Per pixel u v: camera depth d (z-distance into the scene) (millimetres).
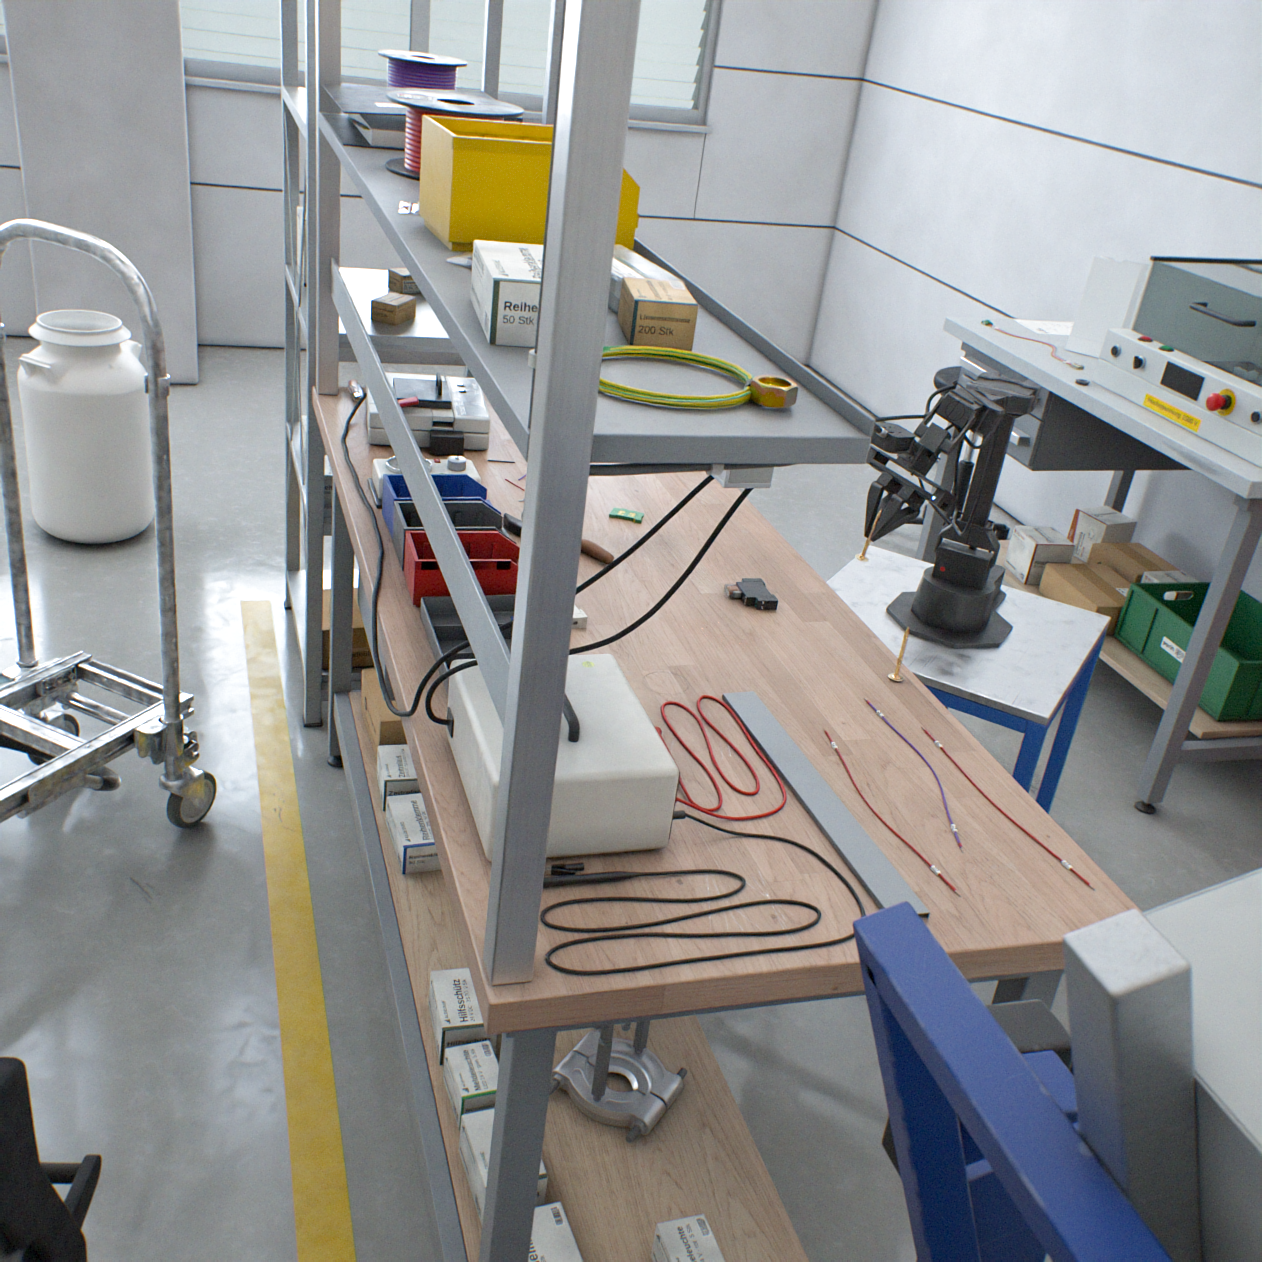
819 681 1844
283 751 3114
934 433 1874
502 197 1563
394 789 2593
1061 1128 709
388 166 1997
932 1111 923
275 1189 2068
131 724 2653
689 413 1128
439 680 1514
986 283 5167
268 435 4940
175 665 2607
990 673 2235
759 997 1316
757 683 1819
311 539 3000
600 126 905
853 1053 2455
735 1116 2029
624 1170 1919
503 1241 1435
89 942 2496
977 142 5213
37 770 2486
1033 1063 1065
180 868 2706
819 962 1323
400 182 1928
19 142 4797
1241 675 3275
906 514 1917
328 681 3221
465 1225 1812
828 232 6350
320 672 3162
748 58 5879
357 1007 2417
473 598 1380
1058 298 4753
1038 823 1590
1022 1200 704
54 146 4826
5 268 5470
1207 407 3018
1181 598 3709
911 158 5674
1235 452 2994
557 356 972
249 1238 1992
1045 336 3837
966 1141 1082
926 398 5595
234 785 2976
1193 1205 695
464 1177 1879
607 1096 1996
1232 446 3002
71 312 3861
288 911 2624
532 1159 1390
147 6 4709
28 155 4818
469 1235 1800
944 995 793
